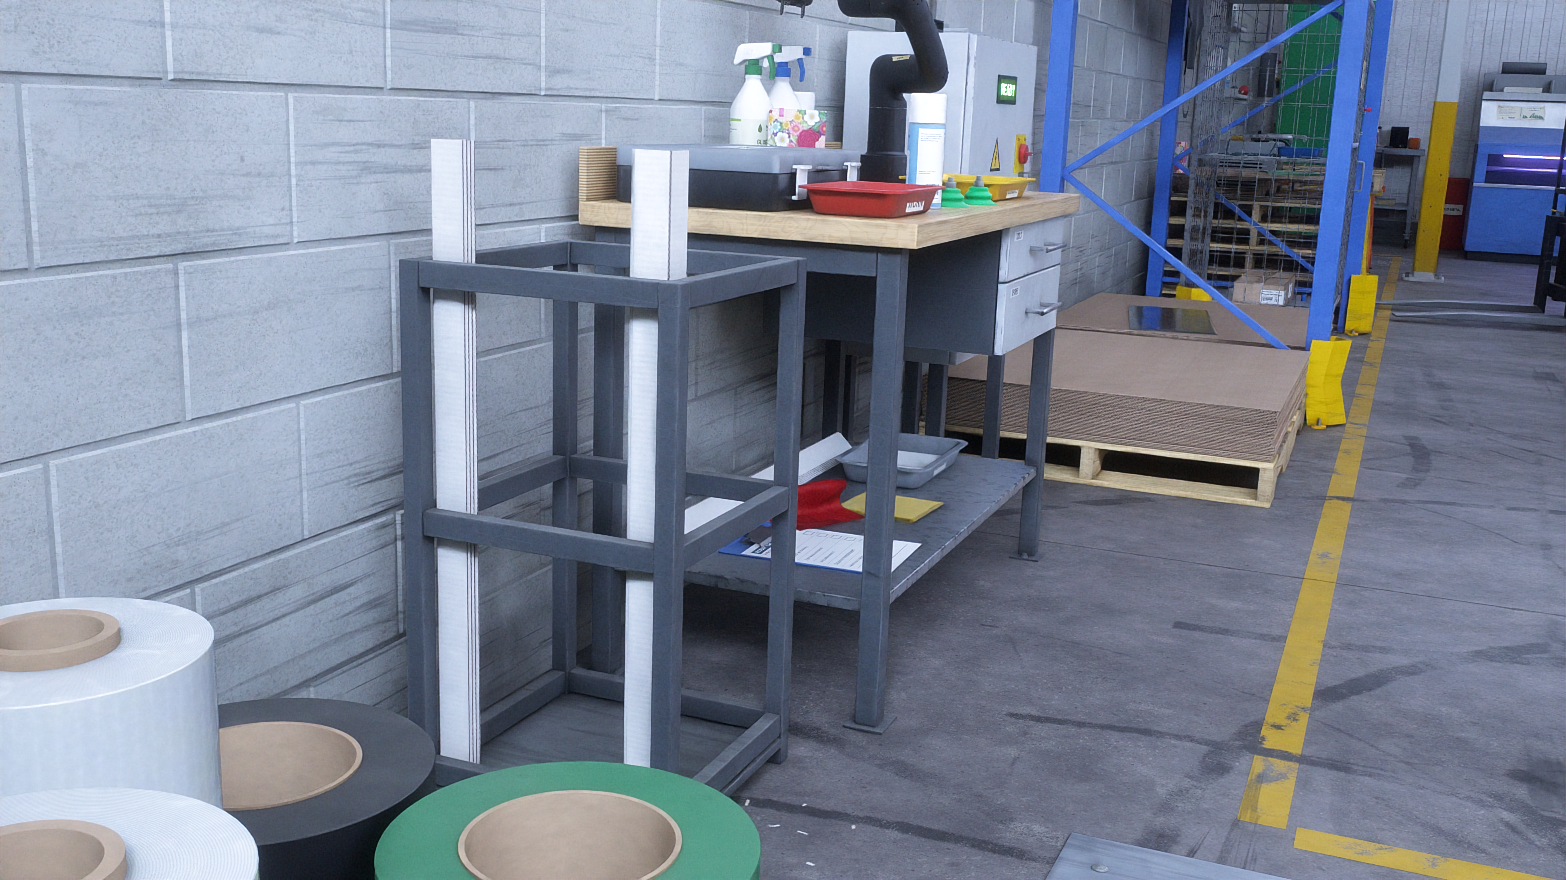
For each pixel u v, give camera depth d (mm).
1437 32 13382
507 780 1581
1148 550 3631
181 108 1762
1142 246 8149
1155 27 7713
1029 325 3158
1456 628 3145
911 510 3038
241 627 1961
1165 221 7864
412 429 2040
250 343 1913
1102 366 4641
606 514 2642
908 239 2310
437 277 1980
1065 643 2967
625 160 2506
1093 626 3073
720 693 2649
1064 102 5374
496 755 2261
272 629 2017
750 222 2407
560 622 2481
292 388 1996
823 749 2434
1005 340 2981
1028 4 5299
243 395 1913
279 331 1960
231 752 1682
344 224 2056
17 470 1615
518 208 2447
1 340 1573
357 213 2079
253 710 1734
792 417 2246
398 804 1526
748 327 3368
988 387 4187
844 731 2507
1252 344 5463
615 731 2364
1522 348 7310
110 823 818
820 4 3534
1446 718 2660
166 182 1754
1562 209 11906
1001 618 3100
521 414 2531
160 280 1764
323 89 1991
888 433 2406
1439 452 4866
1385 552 3691
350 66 2027
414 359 2016
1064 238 6309
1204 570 3486
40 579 1655
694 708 2415
